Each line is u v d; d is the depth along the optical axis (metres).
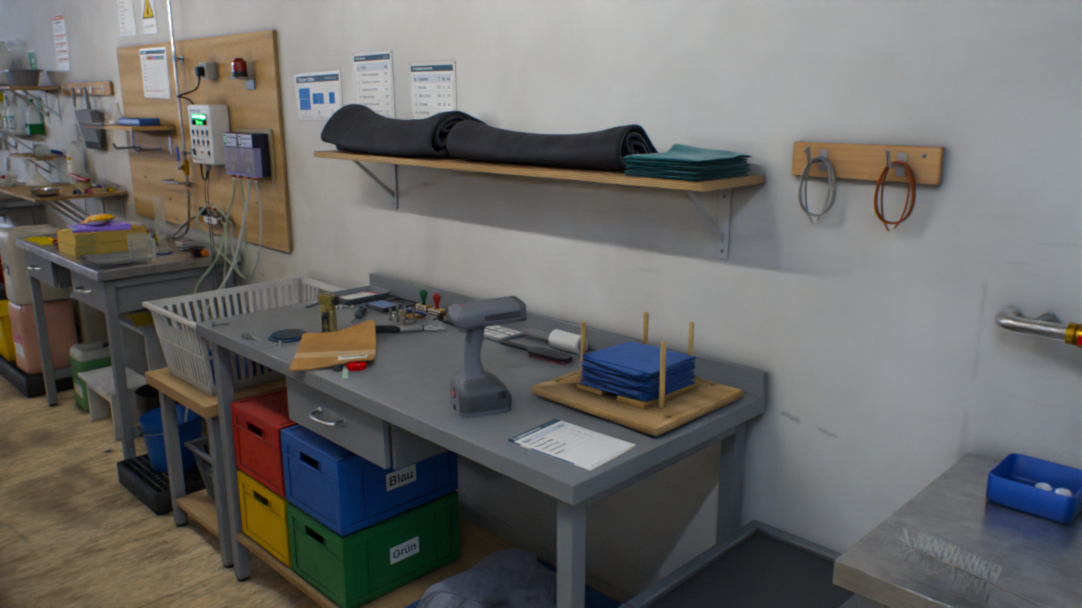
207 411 2.669
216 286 3.741
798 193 1.733
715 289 1.993
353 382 2.035
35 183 4.937
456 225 2.644
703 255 2.000
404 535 2.397
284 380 2.909
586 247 2.265
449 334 2.442
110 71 4.511
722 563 1.783
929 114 1.583
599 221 2.216
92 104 4.796
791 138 1.789
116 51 4.354
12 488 3.447
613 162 1.880
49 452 3.795
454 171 2.605
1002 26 1.471
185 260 3.576
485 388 1.813
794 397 1.892
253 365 2.867
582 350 1.928
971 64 1.517
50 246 3.918
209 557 2.923
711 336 2.024
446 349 2.298
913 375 1.690
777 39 1.773
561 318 2.380
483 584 2.302
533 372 2.103
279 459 2.429
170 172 4.127
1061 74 1.421
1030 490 1.372
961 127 1.547
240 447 2.624
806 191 1.742
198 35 3.693
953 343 1.624
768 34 1.786
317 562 2.378
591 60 2.141
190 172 3.959
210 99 3.678
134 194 4.522
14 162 6.181
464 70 2.491
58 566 2.871
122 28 4.285
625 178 1.822
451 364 2.169
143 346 4.261
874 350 1.739
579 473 1.540
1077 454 1.503
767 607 1.629
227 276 3.416
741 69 1.845
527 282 2.455
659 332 2.136
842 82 1.690
